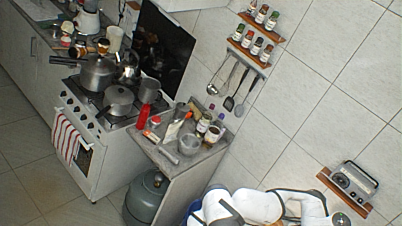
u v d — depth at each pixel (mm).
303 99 1830
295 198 1343
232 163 2299
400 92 1516
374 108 1605
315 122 1819
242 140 2186
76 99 2180
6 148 2685
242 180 2279
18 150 2707
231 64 2085
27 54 2738
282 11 1778
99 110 2100
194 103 2358
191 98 2365
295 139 1926
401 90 1511
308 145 1883
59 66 2434
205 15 2121
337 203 1861
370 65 1567
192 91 2372
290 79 1849
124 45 2698
